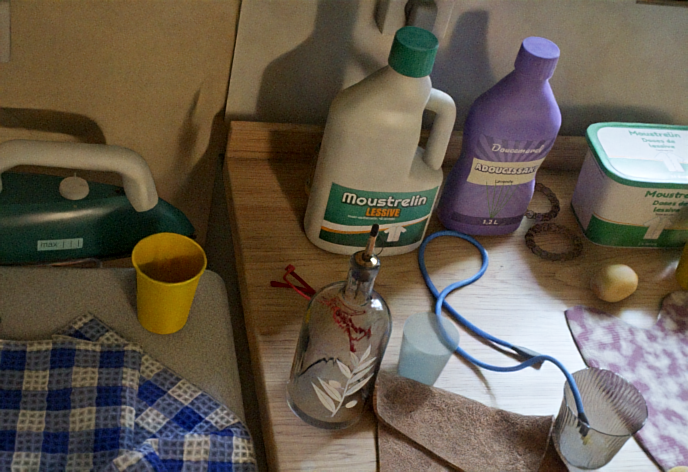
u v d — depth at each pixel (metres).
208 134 1.477
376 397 1.138
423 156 1.298
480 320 1.293
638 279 1.401
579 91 1.522
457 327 1.278
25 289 1.240
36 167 1.467
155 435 1.123
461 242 1.390
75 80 1.383
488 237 1.407
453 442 1.142
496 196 1.359
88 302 1.243
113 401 1.126
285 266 1.300
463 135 1.330
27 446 1.086
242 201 1.371
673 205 1.394
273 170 1.427
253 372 1.217
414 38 1.178
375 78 1.210
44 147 1.233
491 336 1.267
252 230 1.335
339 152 1.233
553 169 1.542
